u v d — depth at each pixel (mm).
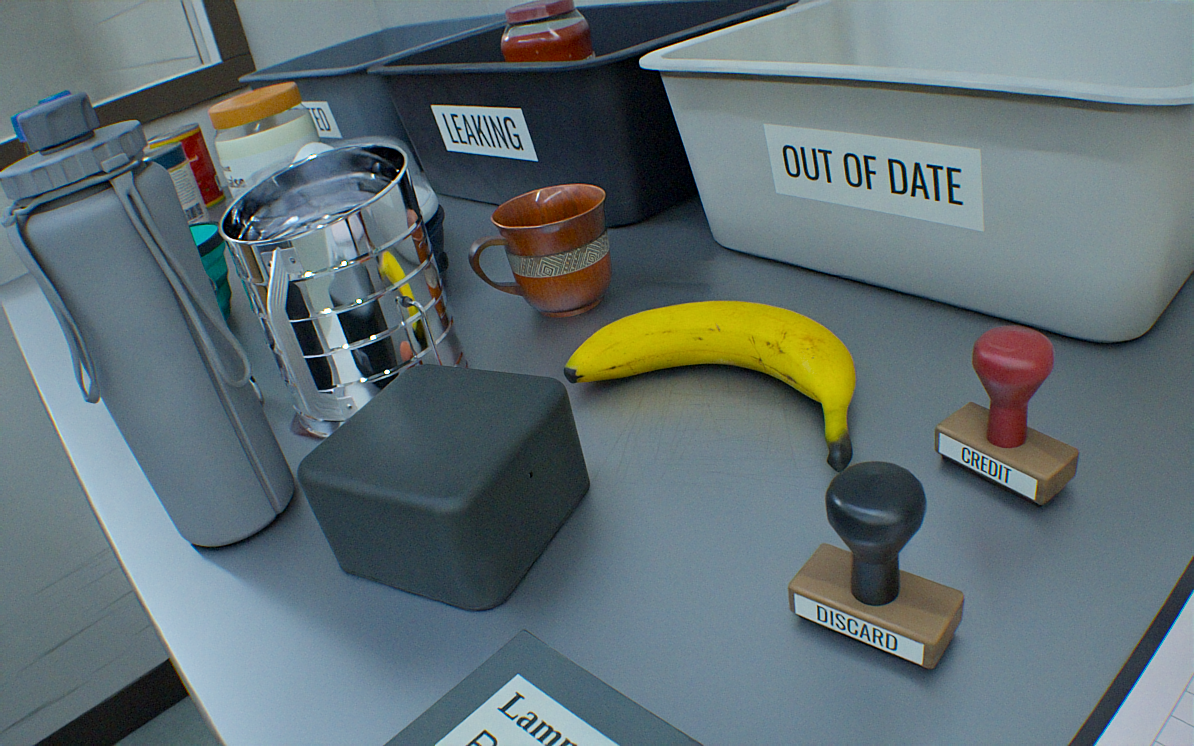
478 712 285
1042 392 407
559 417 378
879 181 481
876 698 277
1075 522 327
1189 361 403
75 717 1338
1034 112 382
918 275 500
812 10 674
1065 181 390
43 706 1292
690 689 297
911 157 454
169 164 926
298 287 438
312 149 629
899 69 427
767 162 541
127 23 2652
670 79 563
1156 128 344
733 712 284
